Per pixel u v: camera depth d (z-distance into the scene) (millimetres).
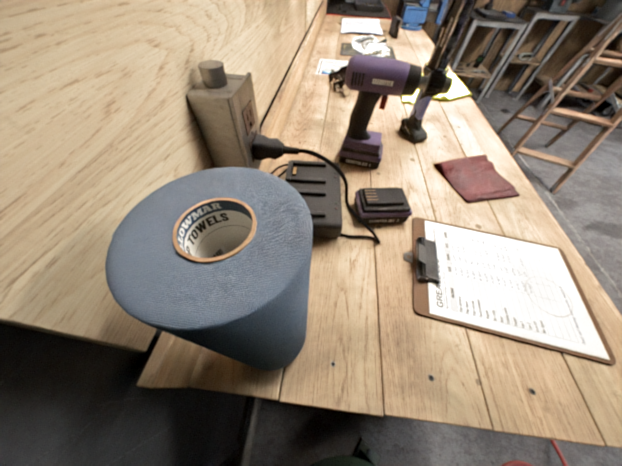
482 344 352
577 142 2442
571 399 313
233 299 101
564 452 943
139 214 128
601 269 1490
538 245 465
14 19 104
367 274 417
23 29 107
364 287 401
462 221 504
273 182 148
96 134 147
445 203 536
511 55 2667
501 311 380
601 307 395
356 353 338
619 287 1413
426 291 397
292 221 129
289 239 121
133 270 107
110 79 152
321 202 451
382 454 921
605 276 1457
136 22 166
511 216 518
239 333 112
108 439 228
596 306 395
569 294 402
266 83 482
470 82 3166
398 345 347
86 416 202
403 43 1321
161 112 200
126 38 159
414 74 428
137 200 185
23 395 154
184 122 232
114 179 163
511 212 526
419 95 626
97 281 159
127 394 247
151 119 190
